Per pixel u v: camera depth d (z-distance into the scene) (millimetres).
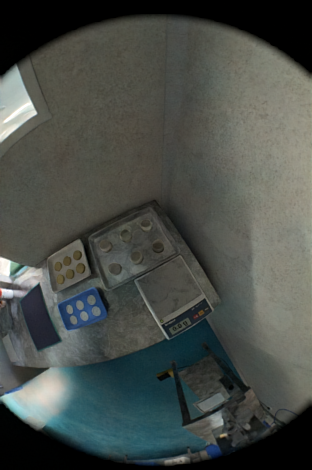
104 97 142
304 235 121
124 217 595
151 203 630
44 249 465
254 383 368
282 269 195
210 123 193
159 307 364
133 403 509
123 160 361
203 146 266
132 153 352
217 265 520
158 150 388
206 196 384
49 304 399
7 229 229
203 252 601
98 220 565
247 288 359
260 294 296
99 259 500
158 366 789
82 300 424
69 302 413
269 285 249
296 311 148
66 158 237
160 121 276
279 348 192
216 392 222
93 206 470
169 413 419
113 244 532
